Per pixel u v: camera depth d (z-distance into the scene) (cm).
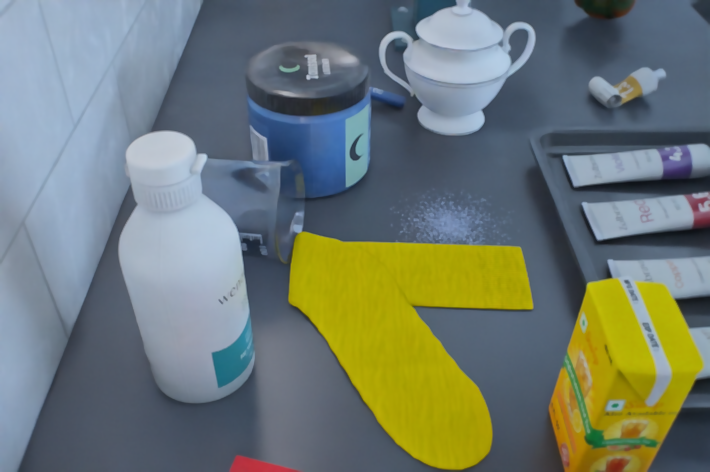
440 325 46.9
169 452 39.5
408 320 46.9
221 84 72.5
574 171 59.0
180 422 41.0
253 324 46.9
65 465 38.8
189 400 41.5
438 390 42.5
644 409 33.3
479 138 64.7
